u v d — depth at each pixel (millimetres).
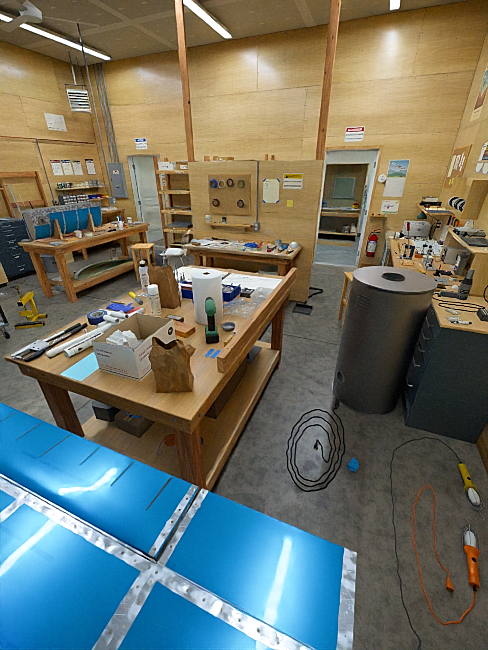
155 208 7739
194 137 5854
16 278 5306
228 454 1882
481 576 1411
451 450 2047
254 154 5568
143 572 559
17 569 557
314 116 4936
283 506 1718
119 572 558
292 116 5058
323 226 8600
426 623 1266
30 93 5335
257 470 1924
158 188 6167
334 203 8070
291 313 3992
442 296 2196
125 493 708
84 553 586
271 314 2104
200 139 5827
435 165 4614
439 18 3905
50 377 1473
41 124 5607
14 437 859
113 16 4097
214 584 545
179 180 6387
